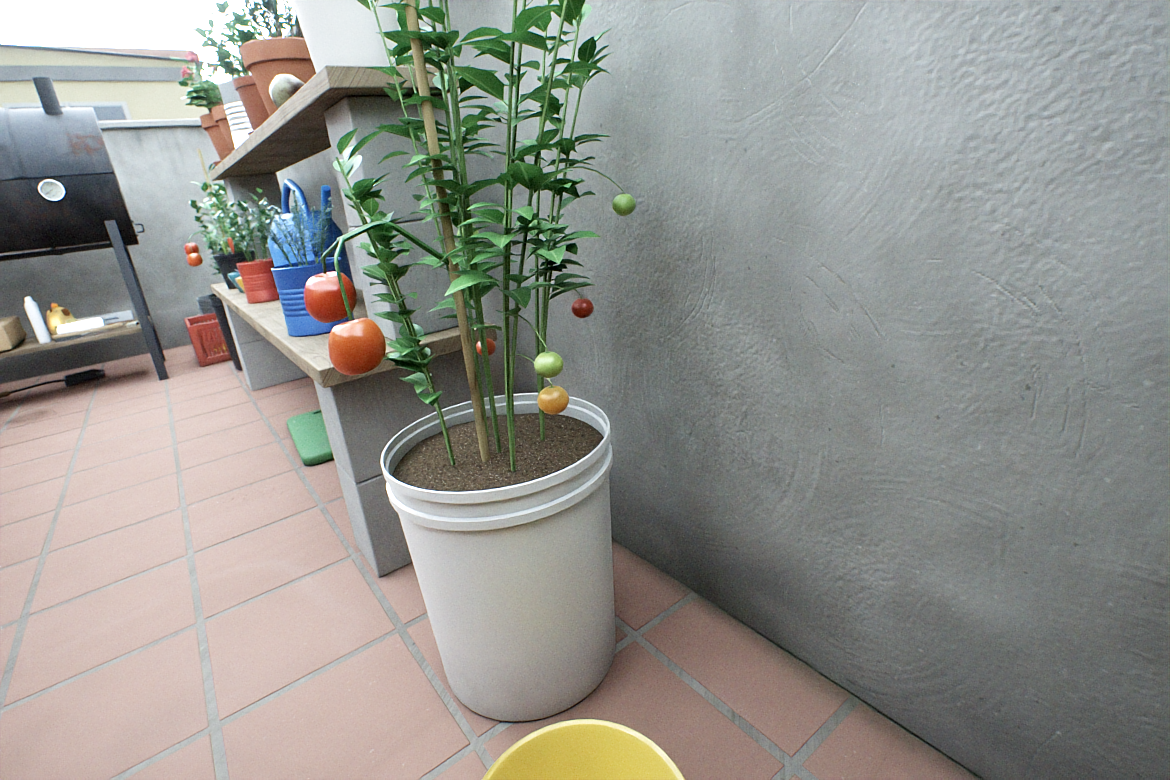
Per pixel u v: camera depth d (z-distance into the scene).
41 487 1.598
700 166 0.687
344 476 1.042
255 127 1.472
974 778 0.605
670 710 0.719
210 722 0.781
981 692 0.579
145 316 2.512
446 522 0.617
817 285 0.607
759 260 0.657
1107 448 0.446
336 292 0.604
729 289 0.703
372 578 1.043
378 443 0.989
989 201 0.465
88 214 2.336
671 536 0.929
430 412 1.035
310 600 1.001
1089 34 0.393
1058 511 0.483
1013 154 0.444
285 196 1.448
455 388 1.055
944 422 0.539
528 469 0.691
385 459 0.721
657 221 0.768
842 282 0.584
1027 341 0.469
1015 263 0.462
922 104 0.484
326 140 1.370
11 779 0.727
